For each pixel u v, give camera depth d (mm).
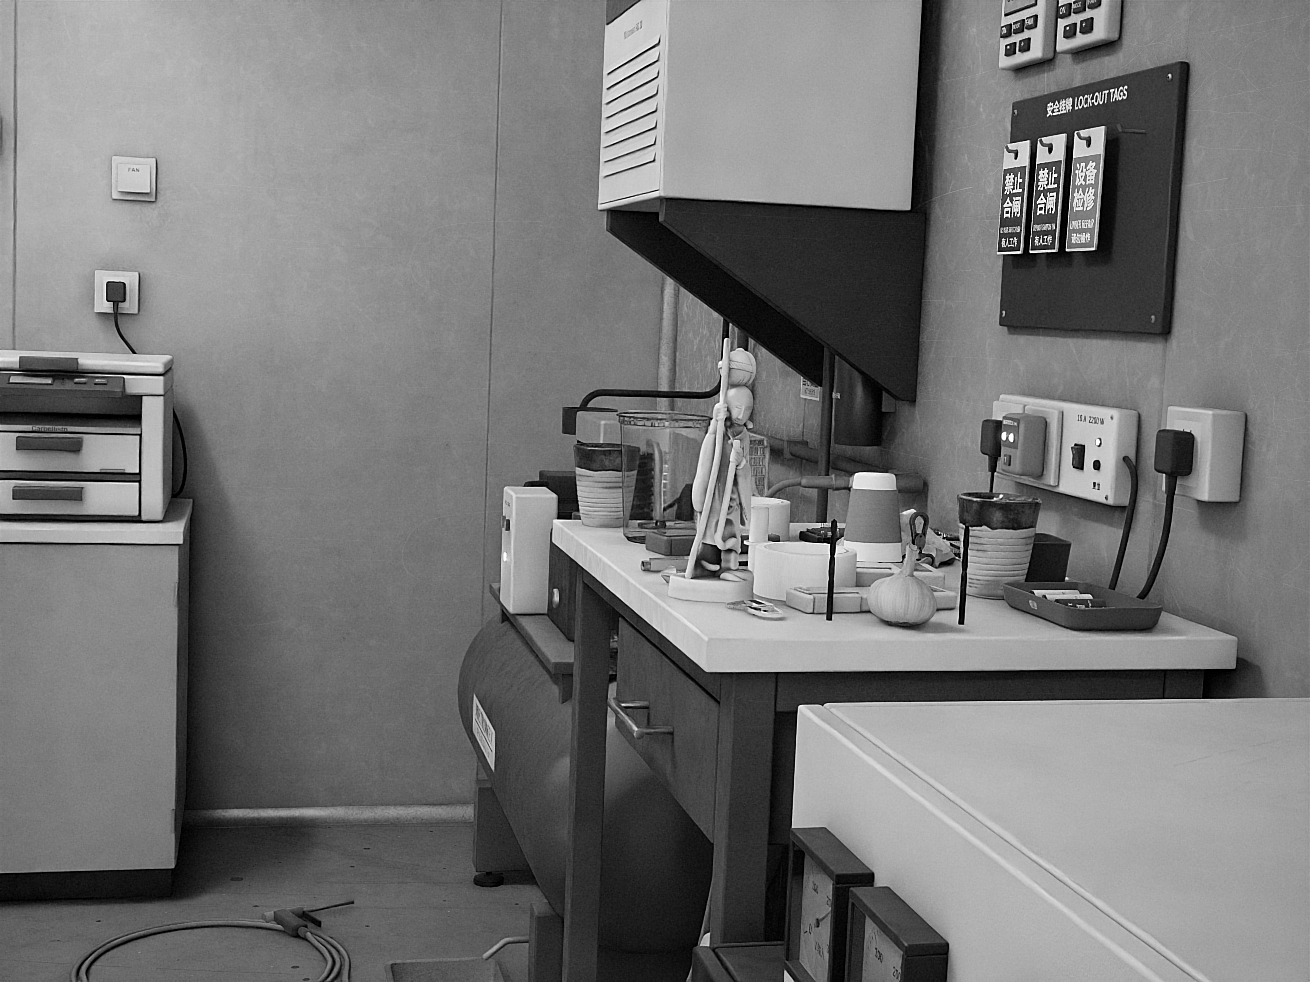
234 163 3648
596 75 3792
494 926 3237
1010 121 2171
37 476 3219
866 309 2433
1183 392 1757
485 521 3847
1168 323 1781
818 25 2354
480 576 3856
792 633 1539
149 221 3623
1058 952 732
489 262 3786
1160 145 1785
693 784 1659
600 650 2247
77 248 3598
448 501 3822
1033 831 832
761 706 1539
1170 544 1776
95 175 3591
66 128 3569
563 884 2594
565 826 2574
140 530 3178
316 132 3677
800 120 2362
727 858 1548
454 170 3748
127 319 3635
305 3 3644
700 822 1631
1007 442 1991
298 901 3326
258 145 3654
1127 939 694
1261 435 1619
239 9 3617
